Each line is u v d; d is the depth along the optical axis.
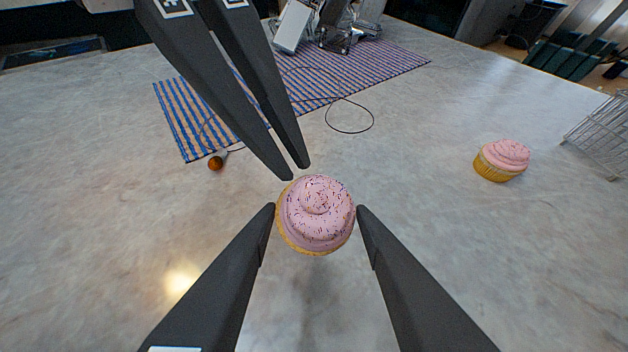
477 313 0.230
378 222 0.141
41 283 0.249
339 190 0.149
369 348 0.212
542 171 0.350
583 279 0.250
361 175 0.346
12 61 1.560
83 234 0.286
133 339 0.217
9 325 0.225
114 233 0.287
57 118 0.440
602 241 0.278
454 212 0.304
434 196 0.321
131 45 2.231
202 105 0.459
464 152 0.377
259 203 0.314
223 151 0.360
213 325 0.073
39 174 0.349
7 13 1.701
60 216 0.302
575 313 0.229
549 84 0.515
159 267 0.260
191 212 0.306
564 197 0.319
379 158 0.369
